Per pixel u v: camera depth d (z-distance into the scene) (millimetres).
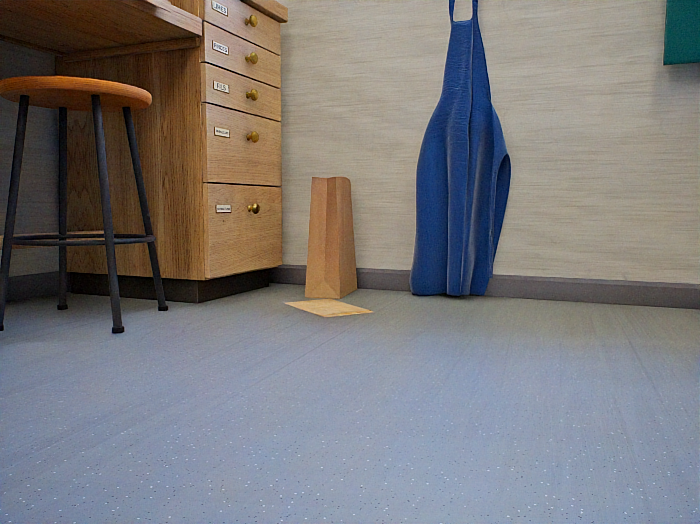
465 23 1751
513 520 538
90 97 1354
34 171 1800
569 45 1711
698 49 1517
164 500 572
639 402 862
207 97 1622
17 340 1237
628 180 1686
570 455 678
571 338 1276
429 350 1166
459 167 1766
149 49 1652
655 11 1621
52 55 1841
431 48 1864
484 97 1768
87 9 1375
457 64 1773
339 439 722
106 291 1831
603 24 1673
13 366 1040
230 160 1735
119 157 1749
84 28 1524
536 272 1806
